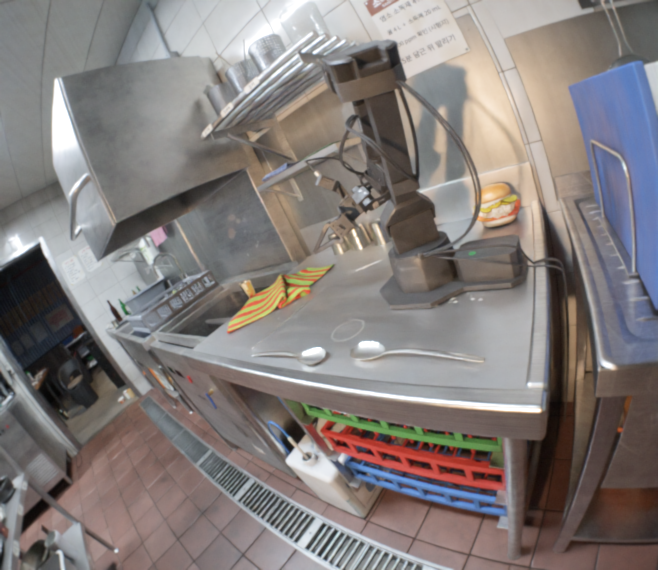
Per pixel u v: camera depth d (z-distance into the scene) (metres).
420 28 0.612
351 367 0.450
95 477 1.693
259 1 0.771
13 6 0.452
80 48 1.030
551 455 0.792
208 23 0.917
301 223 1.248
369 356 0.453
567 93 0.509
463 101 0.676
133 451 1.900
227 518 1.112
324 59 0.348
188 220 1.769
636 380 0.202
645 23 0.279
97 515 1.277
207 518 1.140
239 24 0.862
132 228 1.269
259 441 1.002
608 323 0.264
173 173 0.856
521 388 0.270
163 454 1.755
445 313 0.466
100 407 3.069
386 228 0.528
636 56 0.325
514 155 0.677
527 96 0.594
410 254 0.529
